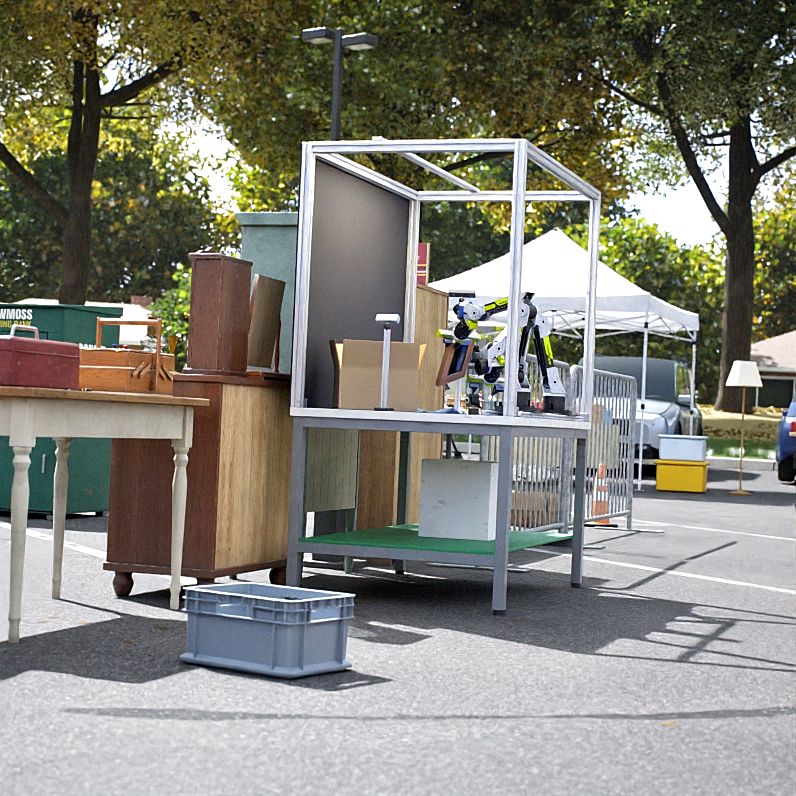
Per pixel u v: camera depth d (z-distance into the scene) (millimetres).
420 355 6528
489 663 4818
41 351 4942
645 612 6385
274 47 37844
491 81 38120
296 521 6338
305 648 4411
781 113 38974
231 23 40974
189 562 6022
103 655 4629
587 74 40041
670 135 44532
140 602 5966
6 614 5438
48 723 3588
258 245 6971
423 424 6181
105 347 10644
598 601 6726
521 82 37472
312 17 37625
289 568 6342
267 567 6472
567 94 39143
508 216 41997
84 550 8063
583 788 3177
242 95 37223
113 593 6219
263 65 37078
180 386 6053
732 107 37747
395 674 4527
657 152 45385
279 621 4372
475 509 6689
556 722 3888
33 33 40294
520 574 7823
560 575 7863
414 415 6183
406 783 3154
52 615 5470
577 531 7282
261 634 4407
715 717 4049
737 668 4932
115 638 4988
